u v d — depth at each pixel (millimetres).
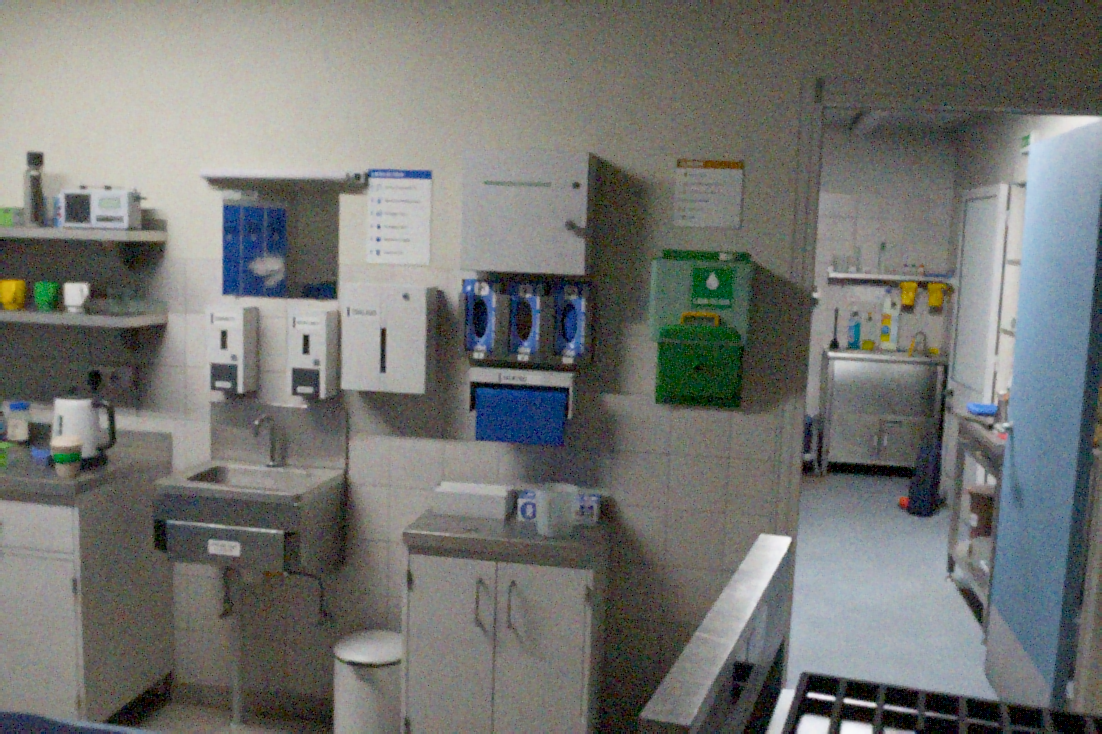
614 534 3391
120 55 3504
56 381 3678
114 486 3300
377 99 3368
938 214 8147
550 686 3103
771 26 3137
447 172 3355
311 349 3384
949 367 7196
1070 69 3006
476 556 3098
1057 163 3629
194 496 3215
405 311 3296
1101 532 3137
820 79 3123
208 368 3453
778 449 3264
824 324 8388
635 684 3434
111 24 3497
